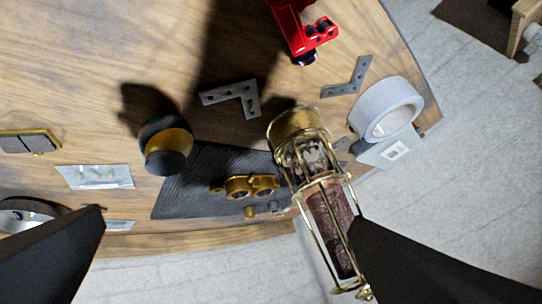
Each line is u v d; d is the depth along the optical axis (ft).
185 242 1.771
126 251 1.392
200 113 0.733
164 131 0.567
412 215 1.851
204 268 1.785
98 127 0.597
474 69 1.562
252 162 1.129
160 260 1.578
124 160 0.777
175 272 1.596
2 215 0.642
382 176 2.151
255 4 0.483
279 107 0.855
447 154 1.696
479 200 1.436
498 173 1.353
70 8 0.312
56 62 0.380
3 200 0.631
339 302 2.230
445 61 1.771
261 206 1.841
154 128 0.560
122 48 0.441
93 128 0.590
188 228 1.785
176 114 0.641
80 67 0.423
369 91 0.931
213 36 0.518
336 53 0.708
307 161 0.791
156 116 0.587
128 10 0.378
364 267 0.206
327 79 0.807
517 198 1.213
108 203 0.999
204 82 0.631
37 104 0.430
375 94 0.908
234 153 0.999
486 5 1.458
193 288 1.604
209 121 0.783
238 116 0.817
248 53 0.601
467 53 1.612
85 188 0.785
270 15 0.522
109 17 0.370
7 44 0.283
